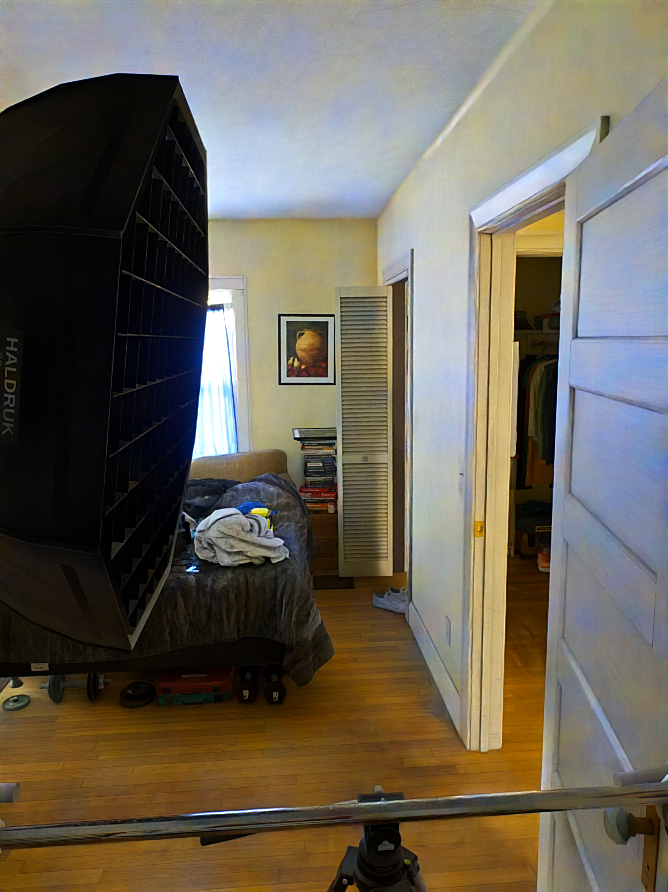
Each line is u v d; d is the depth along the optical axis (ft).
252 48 6.383
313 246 15.407
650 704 3.224
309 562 13.940
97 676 10.057
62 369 1.652
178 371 2.943
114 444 1.837
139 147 1.836
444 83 7.341
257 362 15.753
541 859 5.806
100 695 10.220
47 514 1.710
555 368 14.480
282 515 12.625
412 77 7.158
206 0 5.474
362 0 5.517
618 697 3.836
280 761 8.534
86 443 1.680
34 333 1.651
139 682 10.251
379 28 6.019
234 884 6.610
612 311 3.970
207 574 9.837
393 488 15.048
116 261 1.605
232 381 15.822
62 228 1.587
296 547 11.049
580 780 4.668
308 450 15.357
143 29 5.959
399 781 8.108
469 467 8.193
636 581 3.428
